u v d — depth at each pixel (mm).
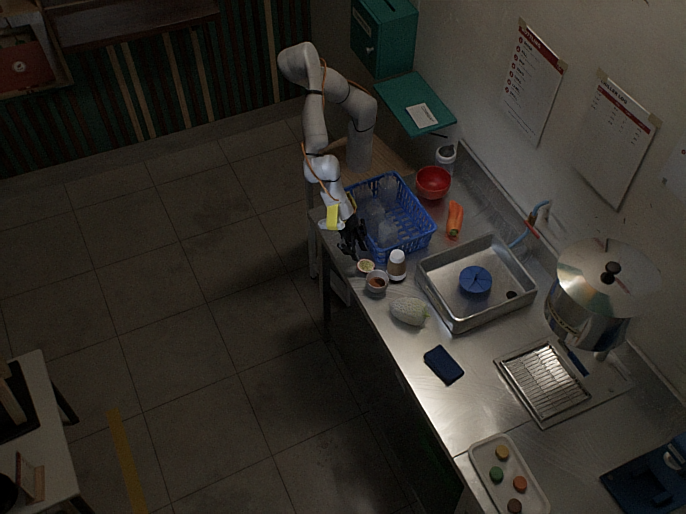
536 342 2090
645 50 1612
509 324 2139
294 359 3019
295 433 2820
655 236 1785
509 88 2126
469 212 2409
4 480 2176
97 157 3568
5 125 3225
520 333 2121
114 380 2950
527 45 1979
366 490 2690
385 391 2751
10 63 3078
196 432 2818
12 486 2122
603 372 2035
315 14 3444
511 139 2220
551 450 1905
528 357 2053
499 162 2333
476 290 2150
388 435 2643
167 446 2783
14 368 2397
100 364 2994
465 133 2475
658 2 1540
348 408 2887
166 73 3381
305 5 3438
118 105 3390
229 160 3732
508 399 1990
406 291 2205
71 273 3273
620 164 1799
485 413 1963
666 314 1855
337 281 3089
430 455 2557
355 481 2709
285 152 3778
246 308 3172
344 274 2242
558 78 1904
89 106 3336
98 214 3488
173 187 3607
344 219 2076
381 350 2860
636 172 1766
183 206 3532
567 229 2113
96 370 2977
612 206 1891
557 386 2000
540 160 2116
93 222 3457
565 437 1928
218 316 3144
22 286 3225
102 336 3075
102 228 3436
